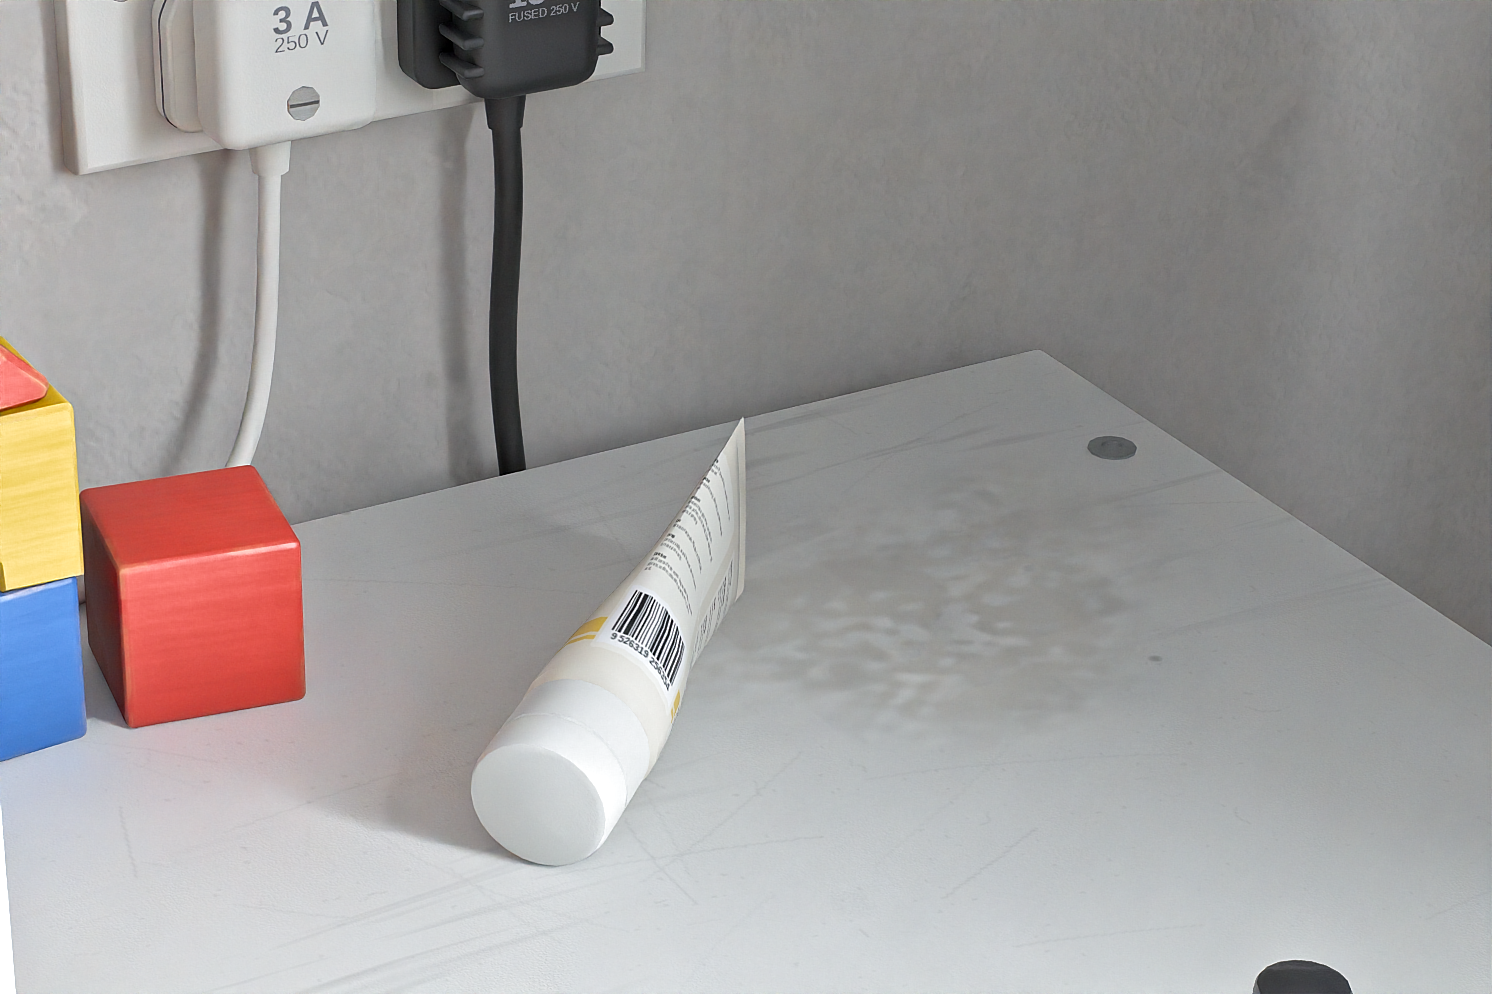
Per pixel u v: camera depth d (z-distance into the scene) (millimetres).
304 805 772
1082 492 908
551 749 737
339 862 753
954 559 874
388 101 864
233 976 716
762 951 728
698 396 958
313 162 871
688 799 778
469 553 873
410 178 887
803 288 961
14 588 767
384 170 882
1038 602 856
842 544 881
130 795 774
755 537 883
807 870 754
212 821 766
